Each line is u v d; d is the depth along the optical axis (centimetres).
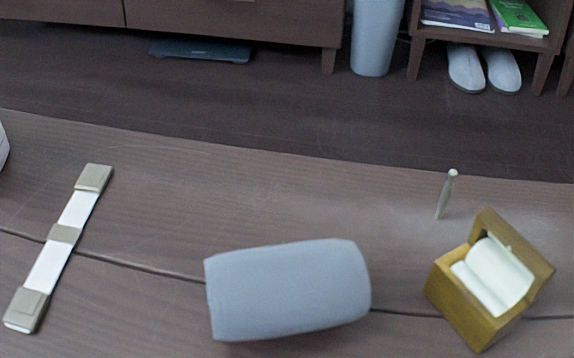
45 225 33.8
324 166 39.5
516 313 23.1
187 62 143.7
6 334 25.7
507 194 35.8
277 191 37.2
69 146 41.6
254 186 37.7
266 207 35.8
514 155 106.2
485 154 107.0
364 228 33.8
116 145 41.8
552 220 32.9
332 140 113.0
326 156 108.3
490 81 131.2
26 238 33.0
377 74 135.2
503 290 24.4
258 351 25.9
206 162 40.1
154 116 121.4
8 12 148.3
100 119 120.3
